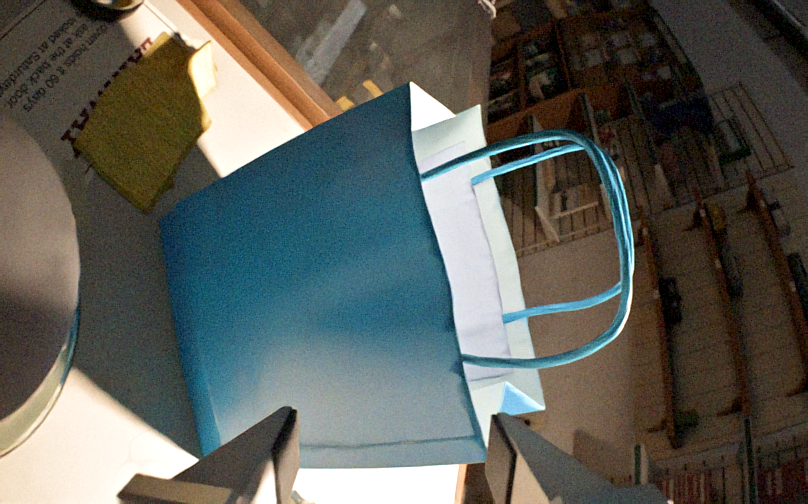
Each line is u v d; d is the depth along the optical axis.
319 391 0.246
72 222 0.130
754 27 2.572
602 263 2.410
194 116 0.368
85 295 0.279
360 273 0.231
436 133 0.310
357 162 0.232
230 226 0.293
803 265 1.538
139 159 0.332
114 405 0.275
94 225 0.296
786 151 1.958
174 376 0.319
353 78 0.905
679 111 2.167
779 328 1.578
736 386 1.588
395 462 0.219
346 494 0.413
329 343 0.242
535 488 0.112
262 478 0.119
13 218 0.113
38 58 0.272
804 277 1.502
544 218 2.542
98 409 0.265
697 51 2.830
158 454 0.289
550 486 0.109
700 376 1.724
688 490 1.301
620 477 1.695
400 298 0.218
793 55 2.215
